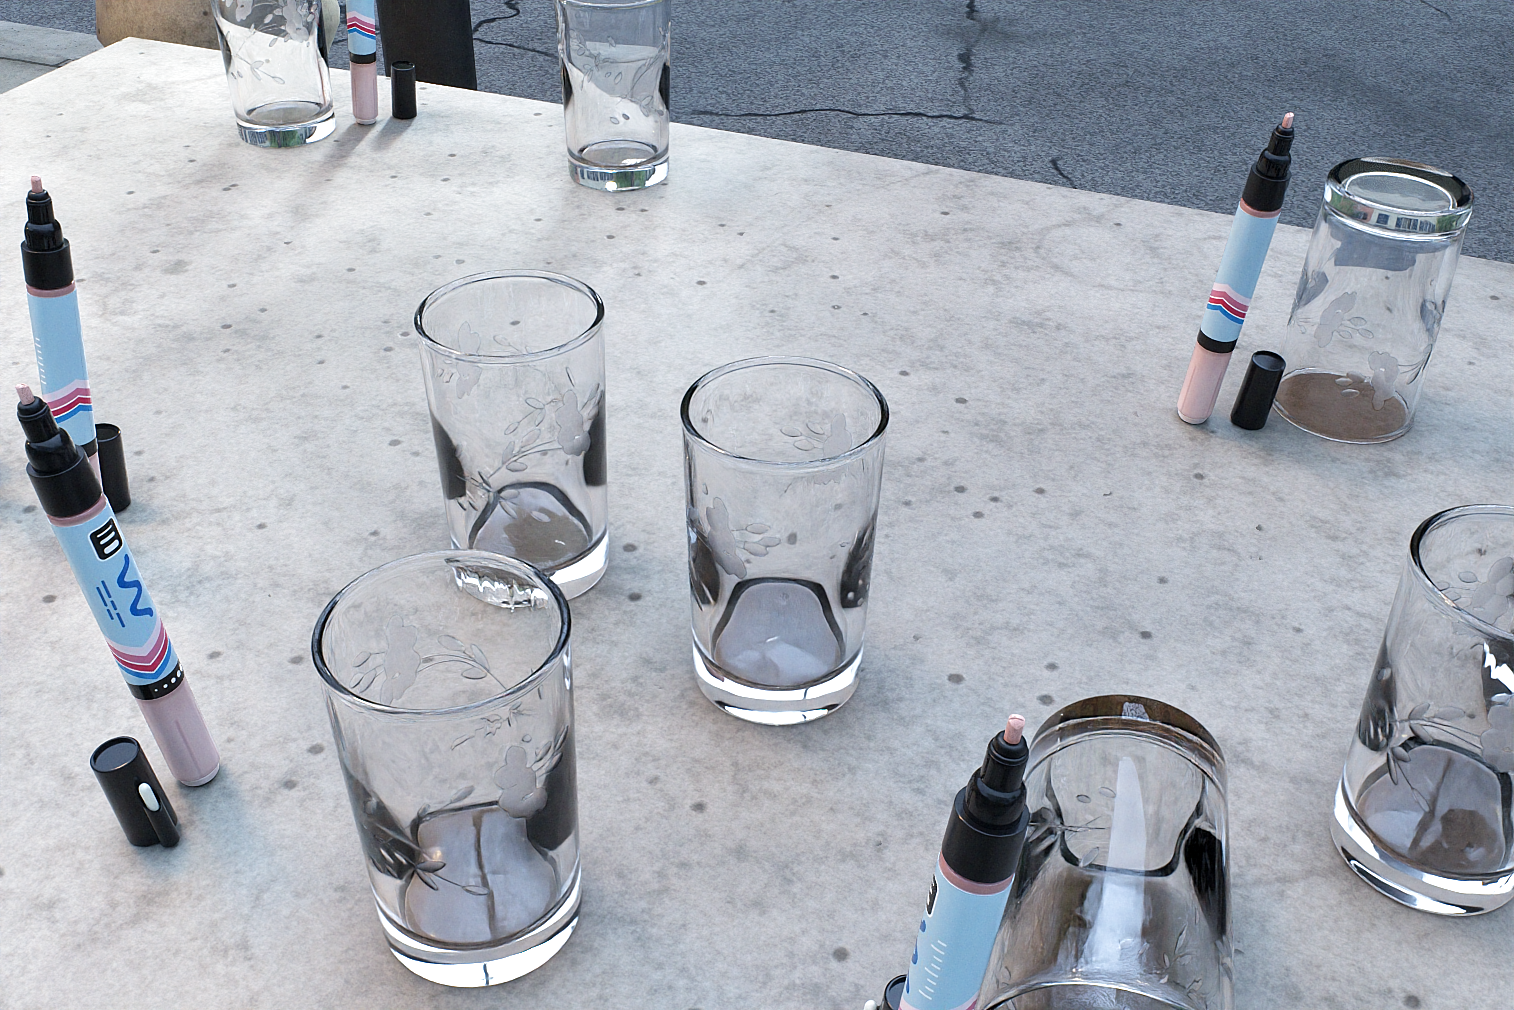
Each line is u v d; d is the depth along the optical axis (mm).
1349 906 408
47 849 417
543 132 852
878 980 387
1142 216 773
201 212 759
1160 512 559
